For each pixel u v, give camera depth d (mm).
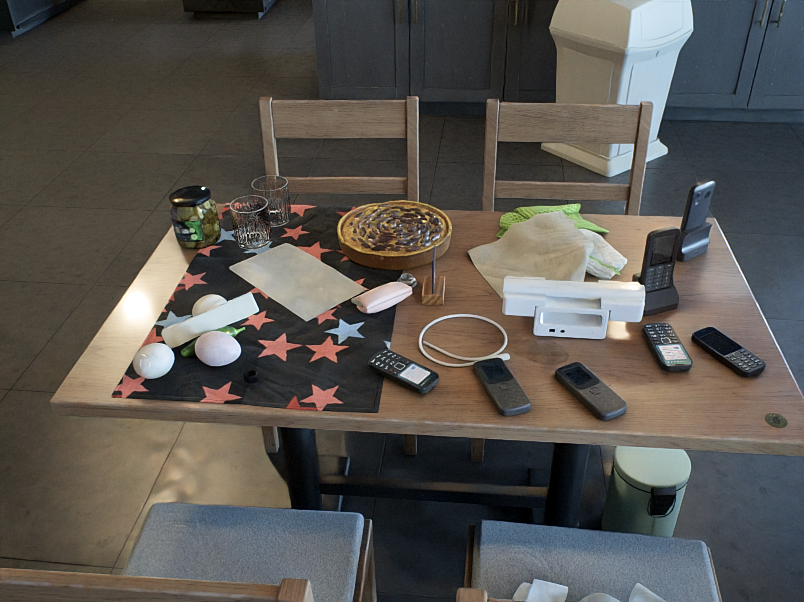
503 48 3976
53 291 2883
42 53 5382
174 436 2237
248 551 1338
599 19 3321
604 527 1908
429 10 3920
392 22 3975
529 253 1559
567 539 1345
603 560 1308
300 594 814
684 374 1271
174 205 1583
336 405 1224
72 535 1952
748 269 2909
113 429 2267
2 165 3834
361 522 1392
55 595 853
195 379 1283
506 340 1348
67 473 2127
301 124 2073
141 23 5982
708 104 4015
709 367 1284
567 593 1258
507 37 3944
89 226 3294
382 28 3999
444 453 2160
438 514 1984
